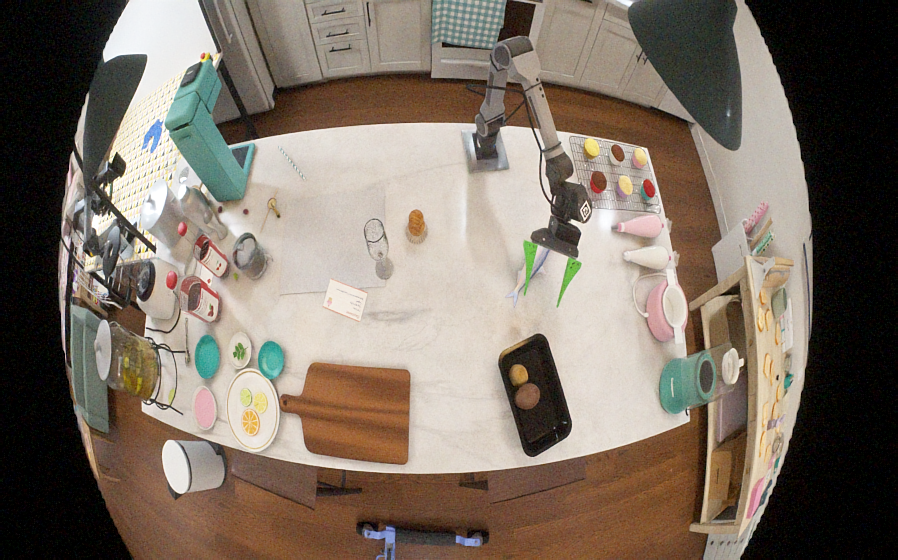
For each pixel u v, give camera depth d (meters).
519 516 1.615
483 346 0.967
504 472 1.099
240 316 0.969
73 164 1.718
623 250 1.063
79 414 1.340
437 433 0.897
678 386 0.824
